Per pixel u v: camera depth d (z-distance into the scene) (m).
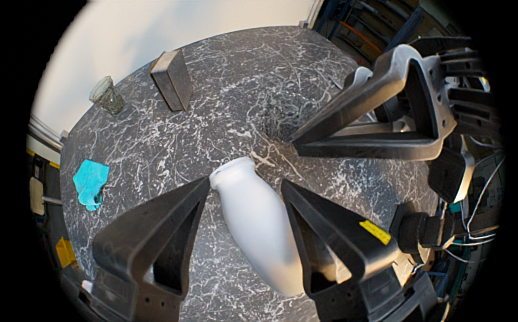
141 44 0.253
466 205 0.360
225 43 0.400
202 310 0.179
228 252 0.232
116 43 0.176
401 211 0.307
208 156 0.278
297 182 0.291
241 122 0.311
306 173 0.300
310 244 0.069
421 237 0.214
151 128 0.273
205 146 0.283
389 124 0.080
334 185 0.303
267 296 0.213
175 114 0.292
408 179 0.360
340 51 0.519
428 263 0.639
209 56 0.367
